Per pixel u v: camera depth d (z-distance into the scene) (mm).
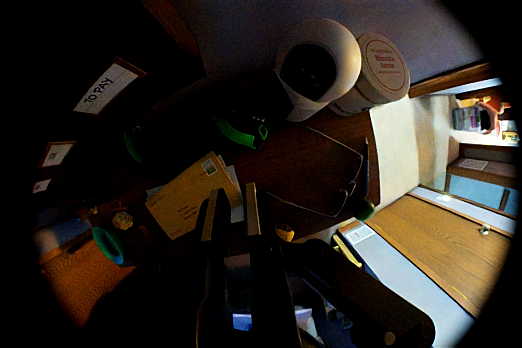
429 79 330
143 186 230
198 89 198
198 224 62
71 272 369
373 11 80
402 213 1003
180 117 205
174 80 88
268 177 240
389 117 1005
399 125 1027
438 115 1006
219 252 57
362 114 221
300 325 391
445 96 939
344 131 228
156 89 86
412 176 1176
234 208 244
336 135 229
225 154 227
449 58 147
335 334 898
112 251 254
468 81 337
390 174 1145
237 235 265
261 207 69
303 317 368
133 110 92
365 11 82
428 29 82
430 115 1006
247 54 152
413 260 563
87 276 483
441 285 326
